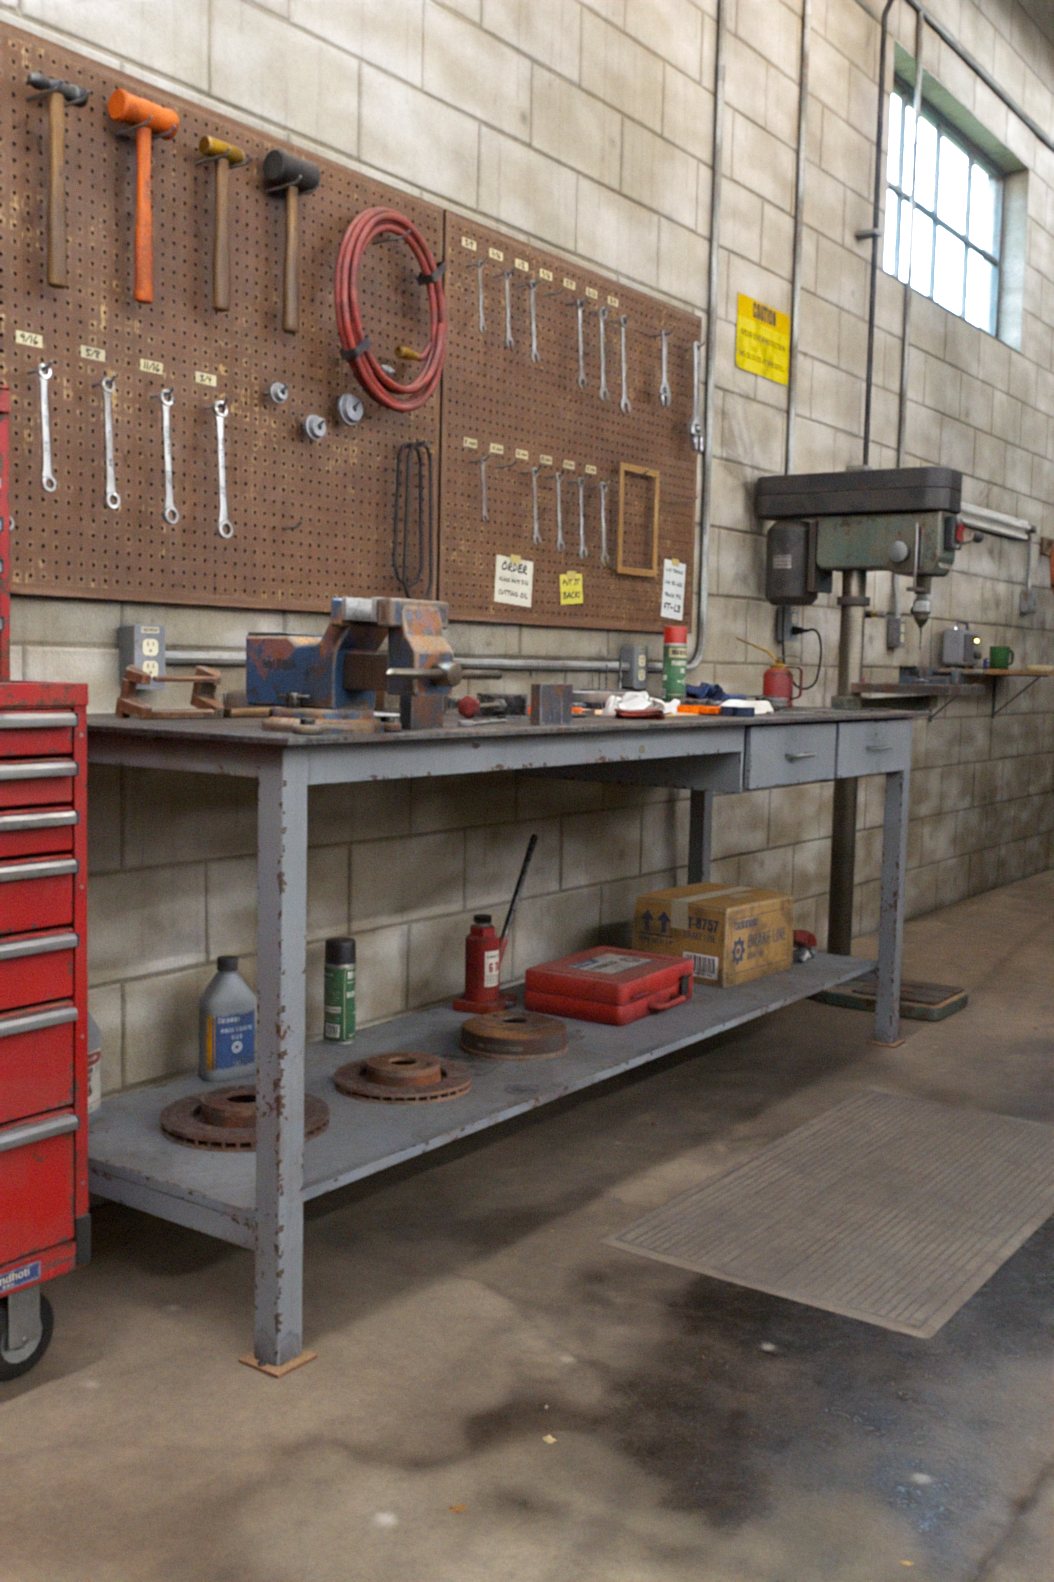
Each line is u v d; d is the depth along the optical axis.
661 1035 3.120
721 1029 3.234
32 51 2.359
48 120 2.392
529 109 3.487
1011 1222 2.673
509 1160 2.957
